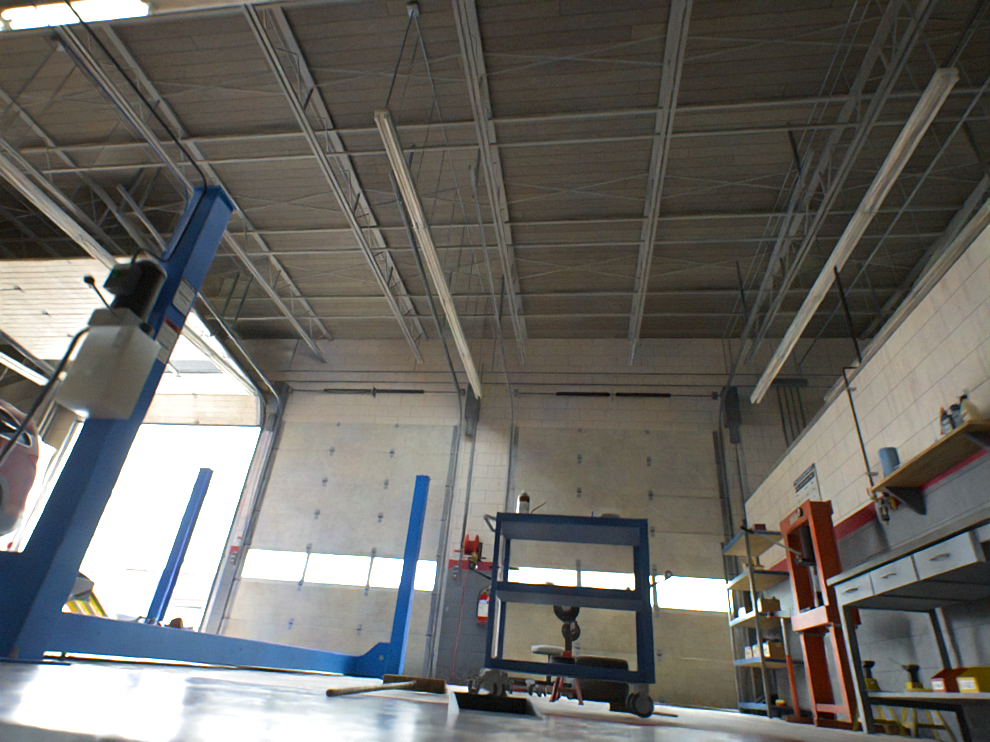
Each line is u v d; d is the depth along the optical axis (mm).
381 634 7777
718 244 7493
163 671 2440
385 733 853
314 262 8565
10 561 2140
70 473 2279
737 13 4972
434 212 7424
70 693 1002
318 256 8431
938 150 5987
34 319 8576
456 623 7774
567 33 5250
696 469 8316
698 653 7148
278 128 6465
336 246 8195
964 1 4738
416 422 9412
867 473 4406
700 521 7942
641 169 6533
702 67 5422
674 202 6925
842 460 4998
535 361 9684
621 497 8262
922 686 3583
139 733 616
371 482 8919
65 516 2184
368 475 8986
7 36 5757
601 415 9018
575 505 8298
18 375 10247
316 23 5369
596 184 6517
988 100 5465
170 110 6335
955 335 3487
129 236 8107
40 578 2071
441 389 9663
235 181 7244
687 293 8316
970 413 3121
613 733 1329
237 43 5611
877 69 5296
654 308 8846
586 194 6933
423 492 7056
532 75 5641
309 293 9294
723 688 6933
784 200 6751
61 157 7079
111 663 2814
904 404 4037
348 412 9688
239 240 8263
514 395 9256
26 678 1254
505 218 7347
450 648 7628
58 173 7389
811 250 7443
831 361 8939
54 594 2113
